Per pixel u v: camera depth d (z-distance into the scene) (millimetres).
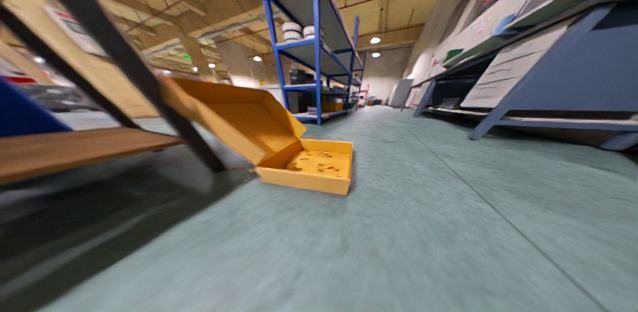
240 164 546
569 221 286
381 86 11935
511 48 789
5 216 296
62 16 1388
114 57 242
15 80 3190
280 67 1218
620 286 185
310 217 295
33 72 4646
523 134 1070
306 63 1605
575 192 379
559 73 635
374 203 336
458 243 241
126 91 1904
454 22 3484
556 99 688
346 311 162
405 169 507
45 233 258
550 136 999
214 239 247
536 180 437
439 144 811
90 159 248
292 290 181
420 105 2254
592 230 266
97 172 482
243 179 440
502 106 747
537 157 621
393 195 365
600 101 642
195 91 314
